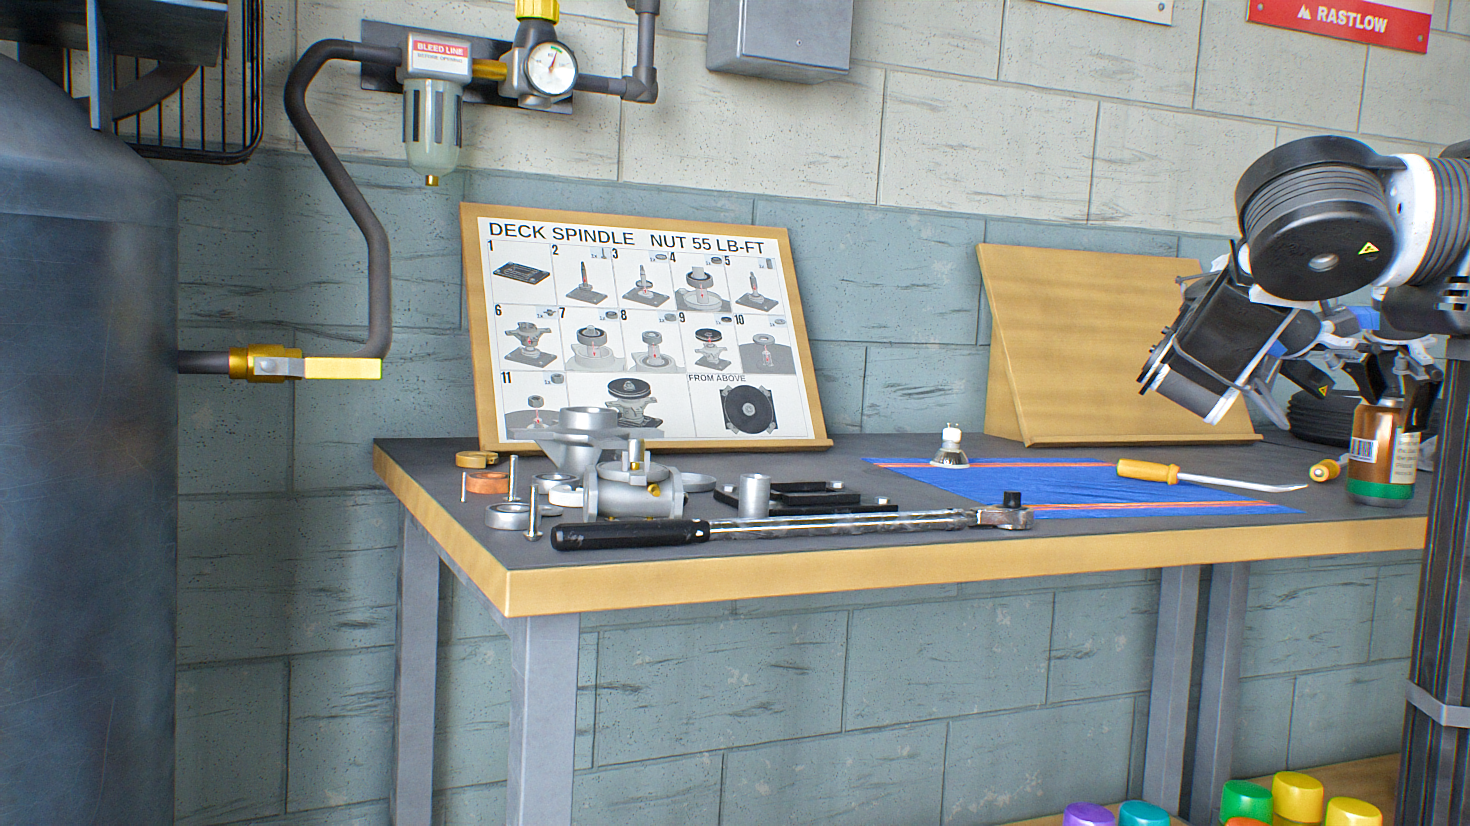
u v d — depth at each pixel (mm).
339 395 1399
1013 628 1907
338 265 1381
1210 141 1962
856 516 1003
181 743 1372
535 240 1436
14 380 789
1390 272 895
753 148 1597
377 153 1385
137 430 901
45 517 819
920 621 1823
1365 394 1266
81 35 1020
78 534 846
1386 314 962
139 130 1207
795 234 1642
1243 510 1240
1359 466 1323
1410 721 968
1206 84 1942
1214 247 1997
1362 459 1320
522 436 1160
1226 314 988
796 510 1064
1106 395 1749
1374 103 2121
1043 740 1965
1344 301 2153
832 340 1690
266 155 1333
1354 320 1271
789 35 1484
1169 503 1258
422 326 1432
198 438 1339
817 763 1770
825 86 1634
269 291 1352
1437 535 942
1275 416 1053
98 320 847
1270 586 2163
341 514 1418
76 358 831
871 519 1007
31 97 849
